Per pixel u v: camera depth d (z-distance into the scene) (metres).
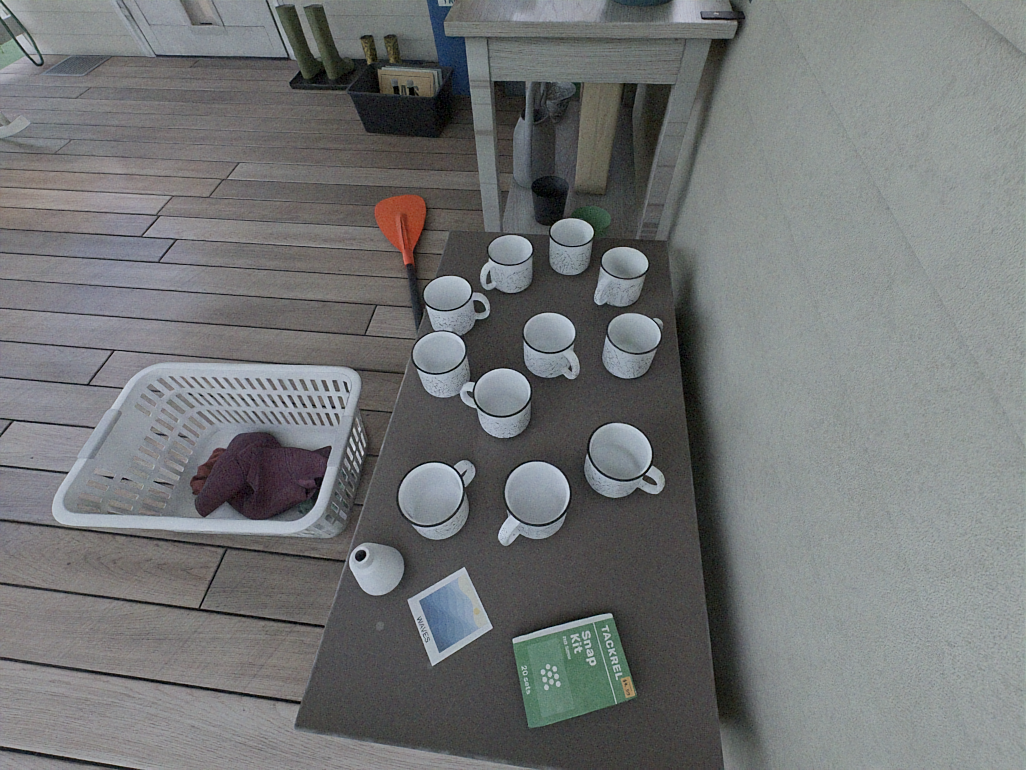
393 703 0.523
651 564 0.600
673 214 1.173
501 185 1.996
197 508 1.111
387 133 2.270
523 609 0.574
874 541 0.368
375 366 1.451
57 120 2.461
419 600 0.583
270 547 1.139
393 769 0.889
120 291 1.686
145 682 0.986
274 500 1.150
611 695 0.501
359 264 1.730
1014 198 0.275
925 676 0.311
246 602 1.069
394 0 2.515
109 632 1.042
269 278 1.702
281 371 1.115
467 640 0.556
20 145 2.320
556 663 0.519
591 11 0.809
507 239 0.877
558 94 1.814
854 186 0.433
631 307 0.861
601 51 0.845
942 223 0.324
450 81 2.237
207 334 1.551
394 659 0.548
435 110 2.124
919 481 0.325
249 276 1.712
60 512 0.927
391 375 1.429
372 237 1.820
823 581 0.423
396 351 1.483
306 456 1.210
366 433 1.314
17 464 1.295
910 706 0.320
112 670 1.000
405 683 0.534
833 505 0.421
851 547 0.392
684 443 0.697
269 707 0.952
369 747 0.910
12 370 1.488
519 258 0.912
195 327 1.572
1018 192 0.273
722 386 0.729
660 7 0.809
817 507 0.443
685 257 1.007
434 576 0.600
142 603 1.078
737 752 0.574
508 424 0.670
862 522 0.383
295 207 1.950
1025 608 0.250
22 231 1.911
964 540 0.288
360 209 1.928
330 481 0.946
